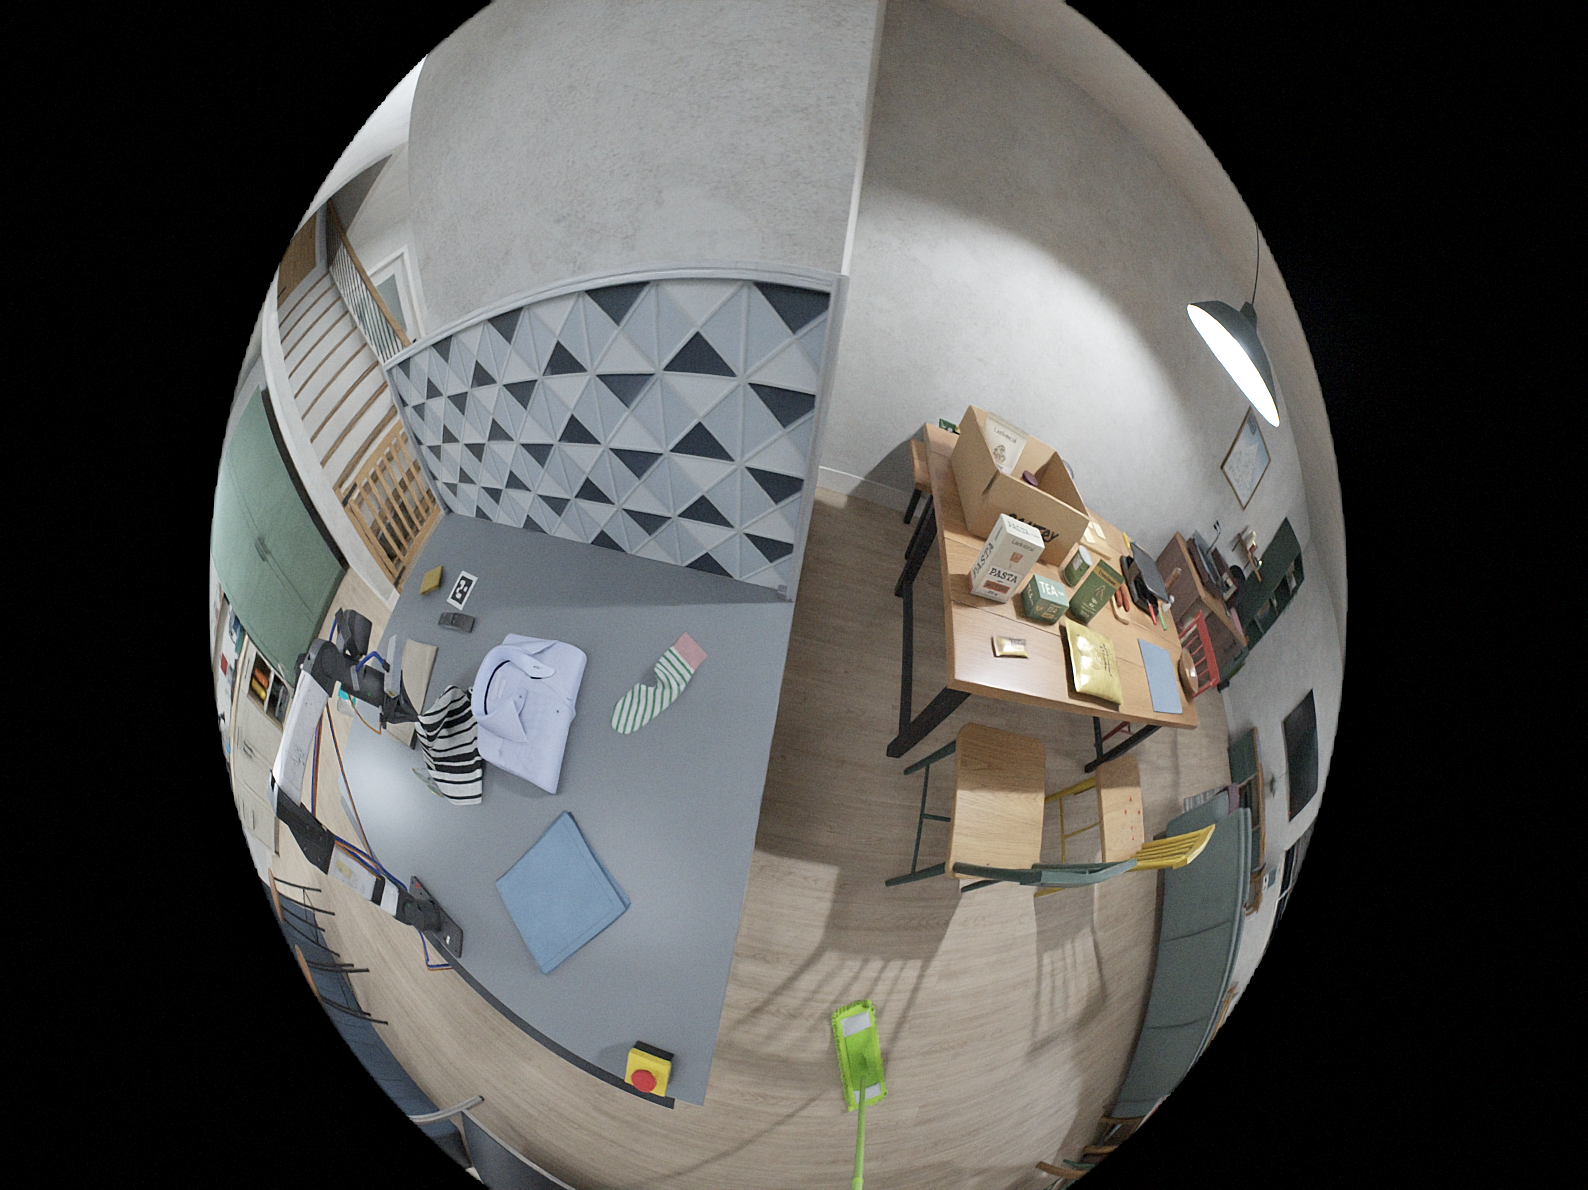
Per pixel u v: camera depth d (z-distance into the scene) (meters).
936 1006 0.777
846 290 0.339
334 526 0.723
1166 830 0.861
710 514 0.676
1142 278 0.549
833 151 0.265
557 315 0.401
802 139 0.258
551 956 0.353
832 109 0.215
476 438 0.599
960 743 0.914
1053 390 1.221
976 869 0.619
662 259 0.417
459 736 0.514
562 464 0.637
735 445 0.558
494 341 0.421
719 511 0.667
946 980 0.838
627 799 0.545
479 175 0.209
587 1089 0.441
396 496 1.297
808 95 0.203
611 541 0.789
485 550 0.773
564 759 0.558
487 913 0.354
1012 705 1.474
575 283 0.352
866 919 1.003
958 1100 0.464
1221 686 1.502
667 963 0.404
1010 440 0.881
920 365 1.421
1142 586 0.895
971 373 1.356
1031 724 1.424
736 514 0.665
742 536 0.702
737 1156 0.362
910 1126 0.426
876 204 0.936
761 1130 0.464
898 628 1.642
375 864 0.178
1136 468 1.216
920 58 0.352
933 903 1.025
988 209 0.776
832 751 1.338
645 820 0.532
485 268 0.378
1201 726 1.349
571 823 0.494
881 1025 0.756
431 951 0.505
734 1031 0.737
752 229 0.373
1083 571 0.816
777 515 0.648
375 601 1.303
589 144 0.244
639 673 0.668
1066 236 0.675
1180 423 0.851
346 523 0.777
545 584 0.742
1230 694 1.370
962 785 0.849
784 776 1.275
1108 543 1.049
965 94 0.416
